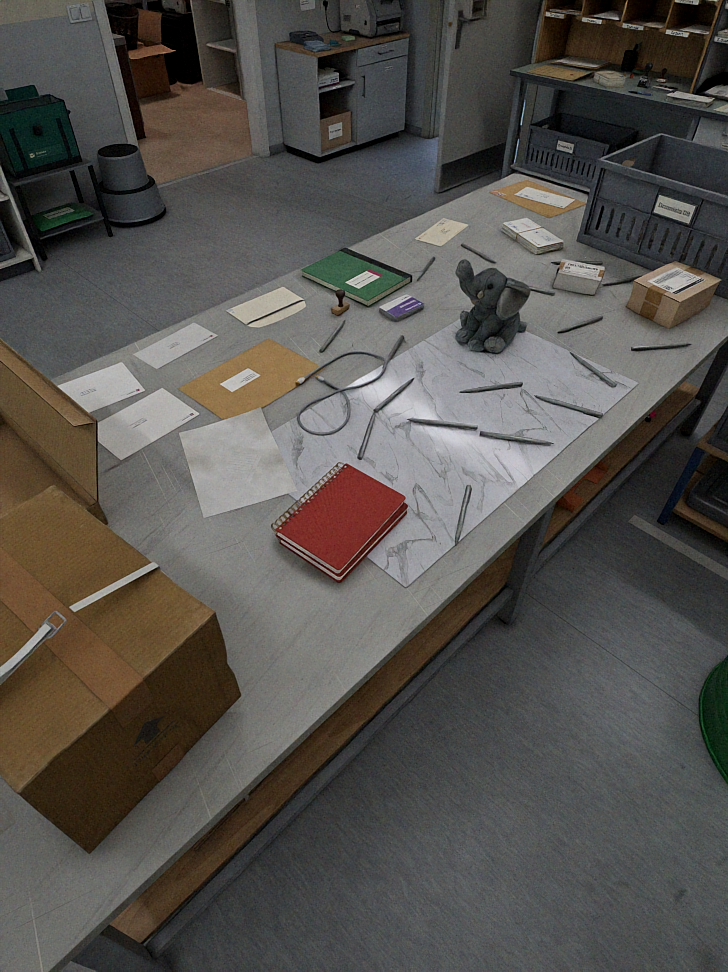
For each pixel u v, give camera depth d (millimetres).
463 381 1643
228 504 1340
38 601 864
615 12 3787
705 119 3368
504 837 1580
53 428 1290
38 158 3558
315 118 4751
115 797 860
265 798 1453
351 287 1954
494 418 1535
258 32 4538
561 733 1765
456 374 1665
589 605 2063
